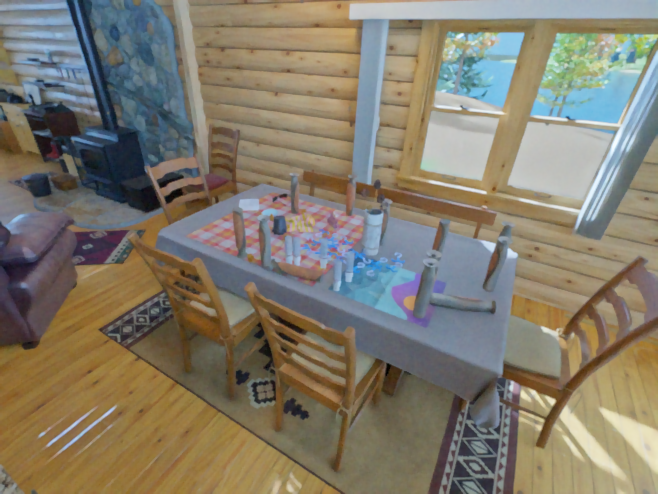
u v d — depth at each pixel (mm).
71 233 2620
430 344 1386
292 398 1981
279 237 2136
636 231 2289
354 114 2947
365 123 2798
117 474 1610
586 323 2628
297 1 2790
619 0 1767
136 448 1716
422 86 2549
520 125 2395
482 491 1592
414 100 2622
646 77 1895
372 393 1772
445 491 1587
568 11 1881
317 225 2298
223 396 1978
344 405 1418
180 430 1803
